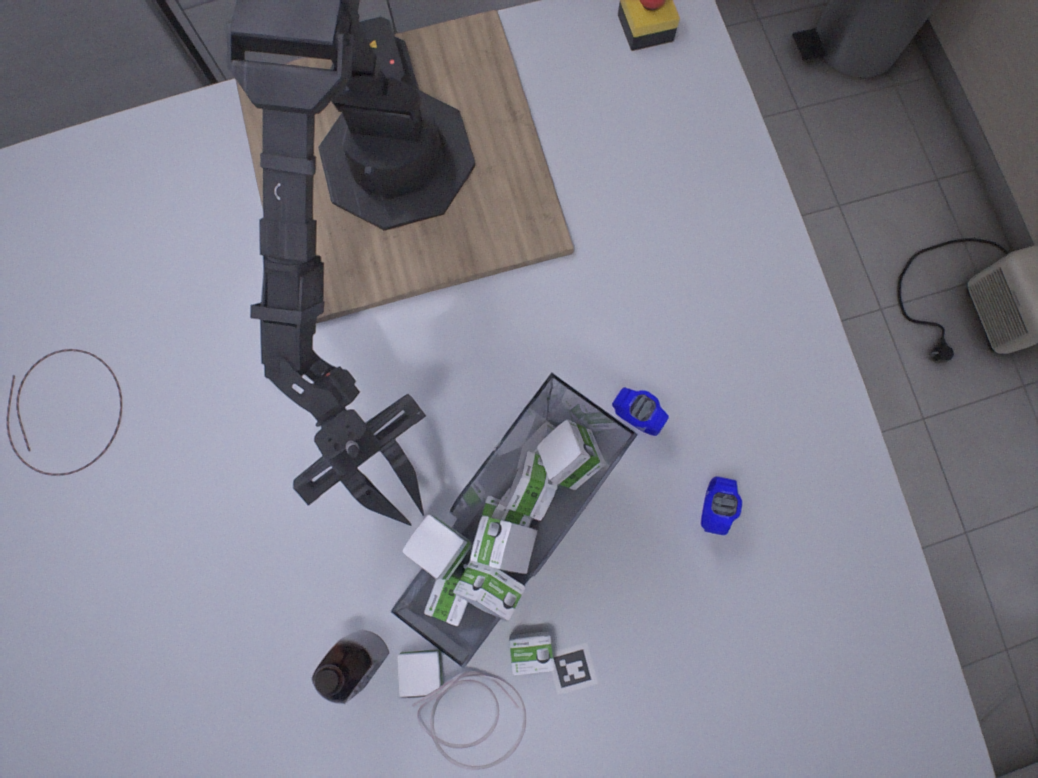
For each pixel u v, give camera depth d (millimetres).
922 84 2034
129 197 1046
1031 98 1724
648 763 916
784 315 1022
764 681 935
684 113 1076
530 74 1085
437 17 1838
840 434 993
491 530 802
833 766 916
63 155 1058
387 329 1013
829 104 2017
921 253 1941
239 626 941
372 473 978
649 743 920
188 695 925
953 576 1789
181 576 952
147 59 1609
